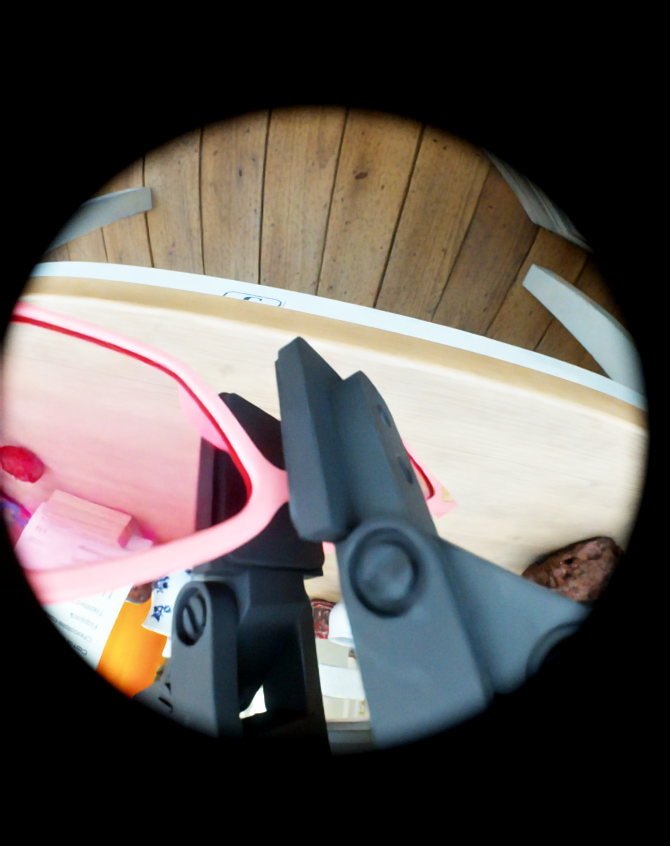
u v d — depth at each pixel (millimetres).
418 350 130
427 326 214
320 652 3255
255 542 51
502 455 151
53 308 125
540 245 635
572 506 174
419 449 157
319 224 698
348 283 793
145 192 645
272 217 699
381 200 640
